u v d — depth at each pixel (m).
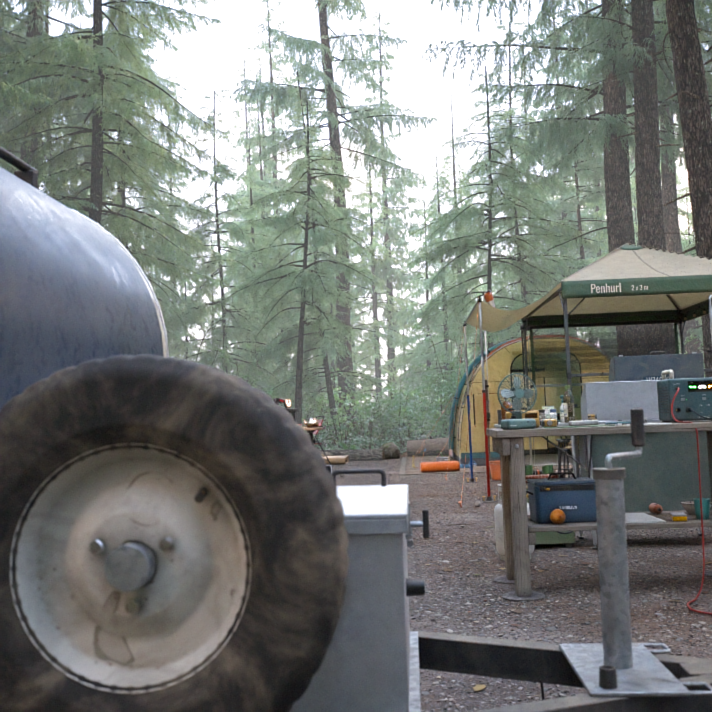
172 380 1.218
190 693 1.190
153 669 1.236
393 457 17.420
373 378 26.044
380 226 49.943
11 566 1.228
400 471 13.484
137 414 1.218
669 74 18.438
